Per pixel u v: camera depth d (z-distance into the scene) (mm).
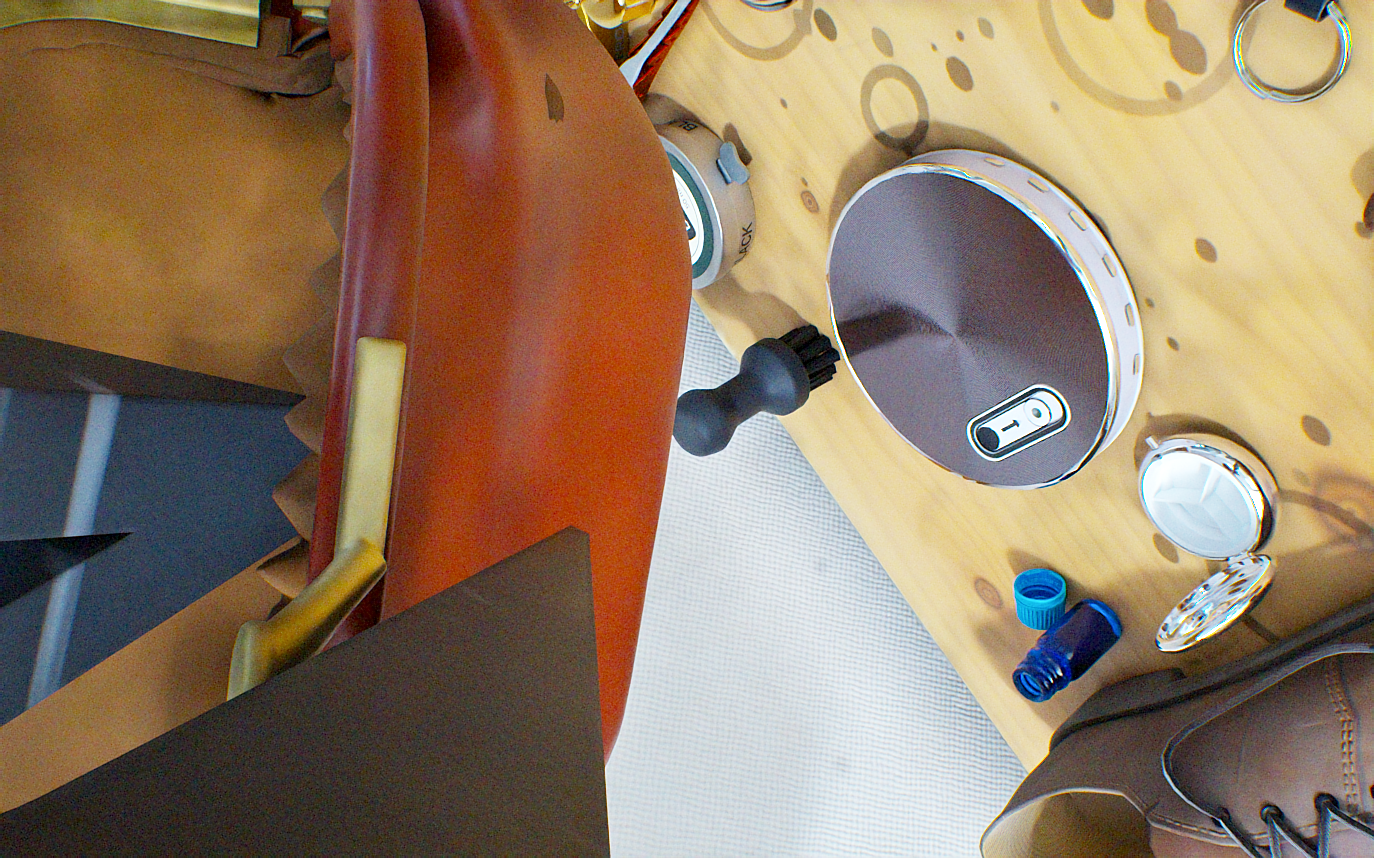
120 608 79
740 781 561
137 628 81
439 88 86
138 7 107
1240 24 331
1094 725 489
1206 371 401
